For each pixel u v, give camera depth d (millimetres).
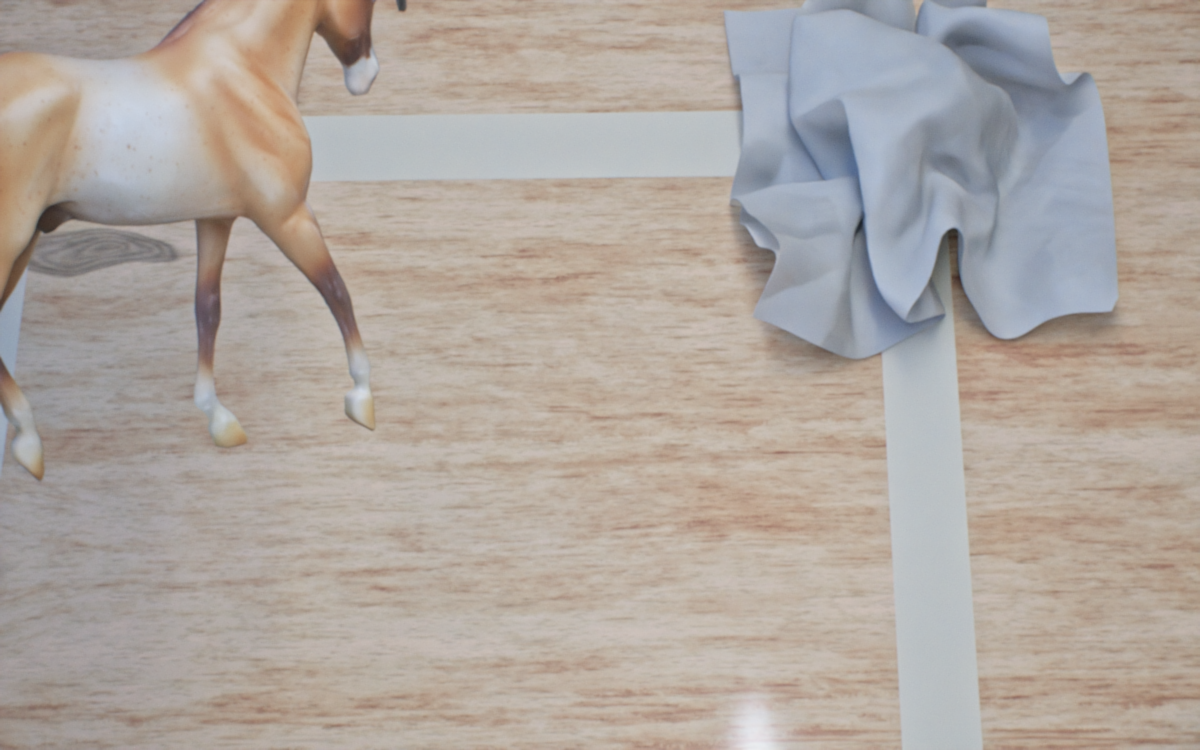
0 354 1233
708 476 1192
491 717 1136
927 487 1186
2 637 1160
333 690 1144
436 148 1287
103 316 1243
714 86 1302
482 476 1195
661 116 1293
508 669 1147
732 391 1214
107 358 1231
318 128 1294
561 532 1180
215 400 926
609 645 1151
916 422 1203
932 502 1183
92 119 859
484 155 1284
